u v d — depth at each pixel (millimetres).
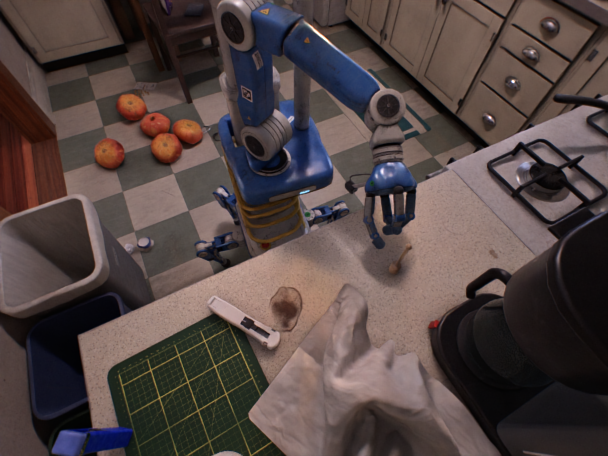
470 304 599
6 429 853
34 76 2179
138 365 567
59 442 386
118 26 2714
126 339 593
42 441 951
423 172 1997
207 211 1827
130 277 1364
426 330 609
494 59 1719
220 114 2233
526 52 1543
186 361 572
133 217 1799
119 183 1917
